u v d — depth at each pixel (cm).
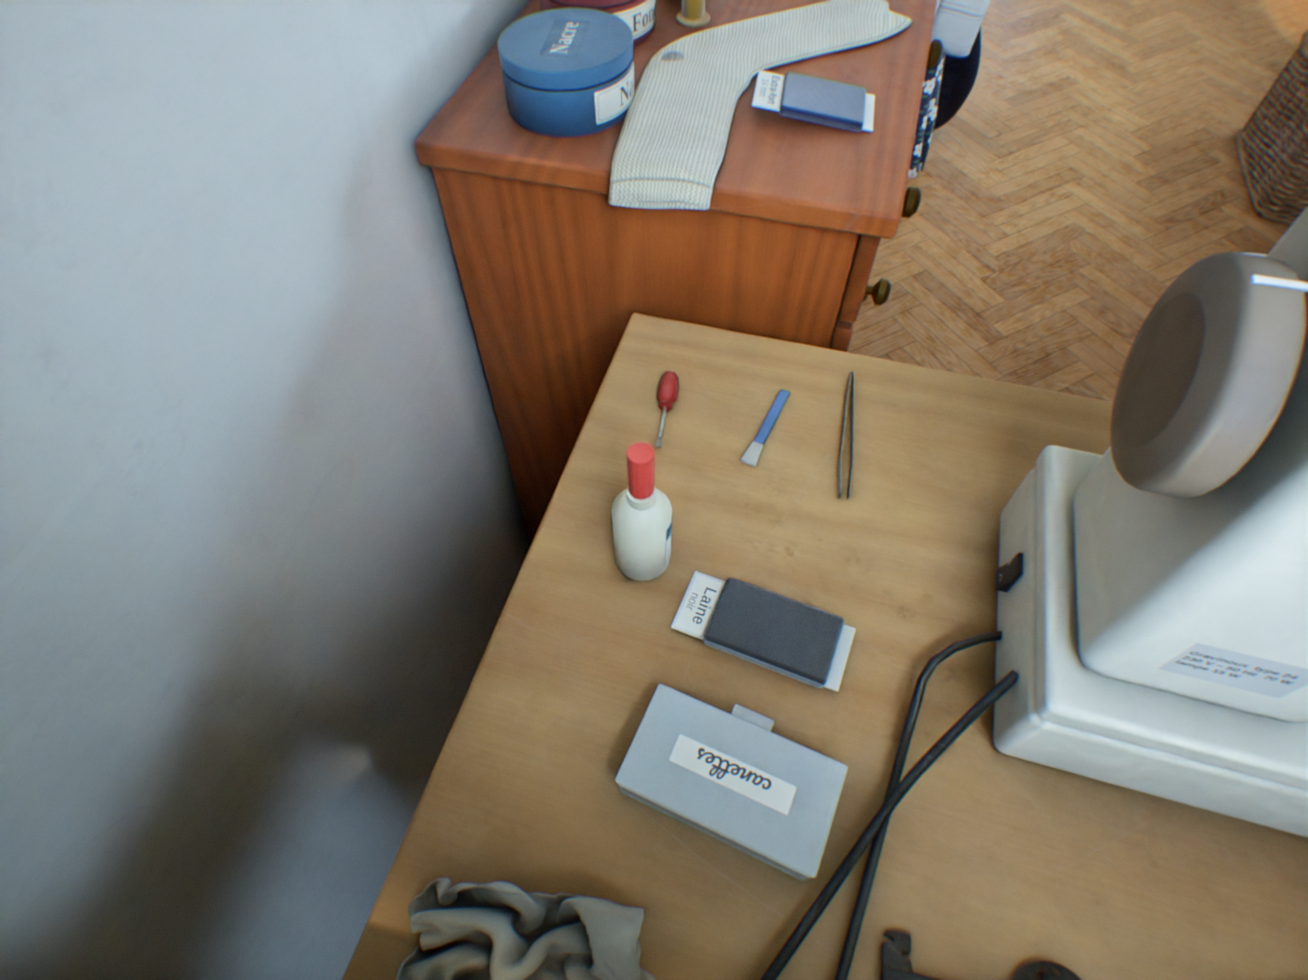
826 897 38.5
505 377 86.3
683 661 47.6
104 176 38.5
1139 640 33.5
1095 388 156.2
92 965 50.5
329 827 78.7
